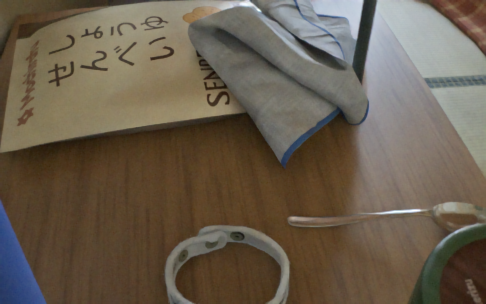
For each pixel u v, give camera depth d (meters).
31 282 0.192
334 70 0.393
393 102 0.448
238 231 0.331
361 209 0.361
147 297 0.311
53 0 0.785
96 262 0.329
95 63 0.419
